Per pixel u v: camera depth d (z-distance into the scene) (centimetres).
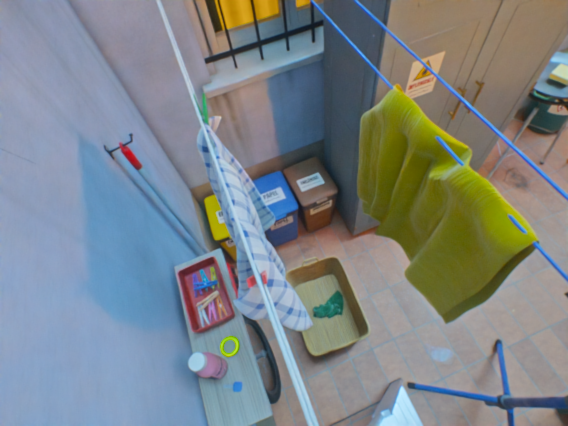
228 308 94.4
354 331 192.4
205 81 143.7
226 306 94.7
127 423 49.6
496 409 166.4
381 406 116.5
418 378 177.1
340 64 135.7
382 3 93.8
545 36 127.6
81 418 40.9
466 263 52.6
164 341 74.6
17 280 39.4
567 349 176.9
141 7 112.6
